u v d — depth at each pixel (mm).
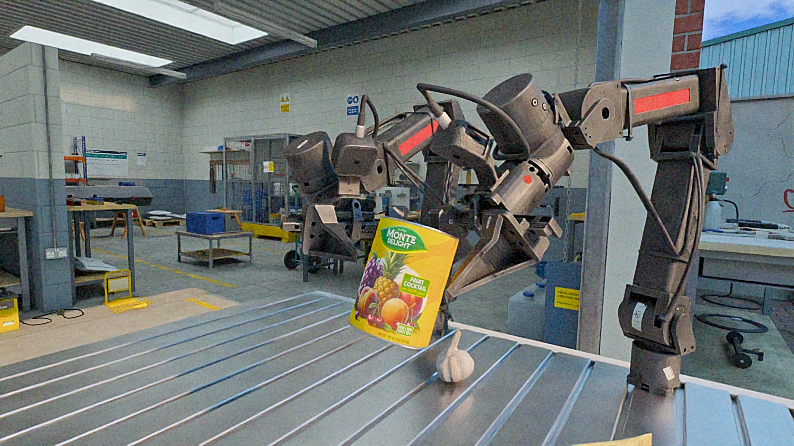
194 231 5564
